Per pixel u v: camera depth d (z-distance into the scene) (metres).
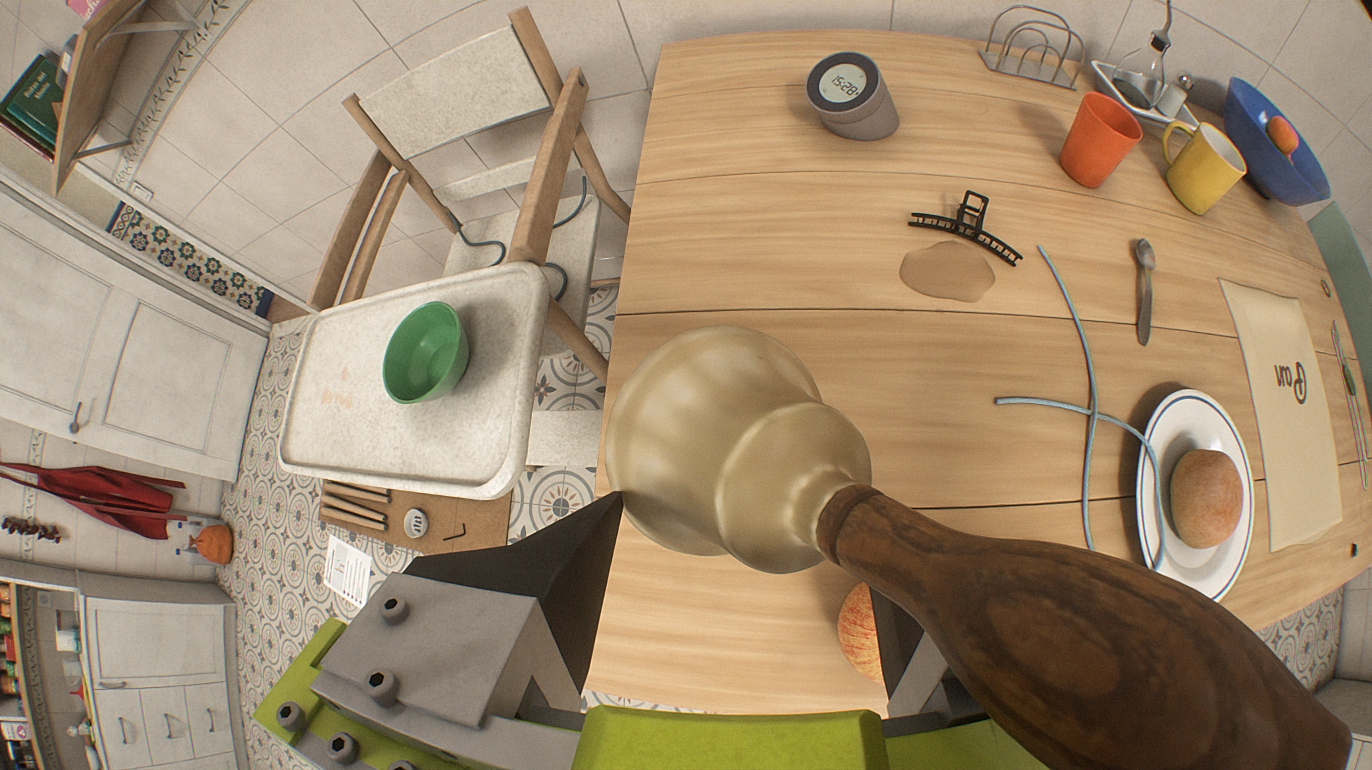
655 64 0.571
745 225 0.376
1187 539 0.181
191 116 0.455
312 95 0.535
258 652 1.280
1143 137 0.293
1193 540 0.175
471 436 0.377
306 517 1.384
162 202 0.668
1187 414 0.210
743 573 0.294
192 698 0.961
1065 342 0.275
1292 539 0.129
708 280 0.368
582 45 0.535
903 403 0.300
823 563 0.283
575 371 1.245
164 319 1.179
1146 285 0.251
